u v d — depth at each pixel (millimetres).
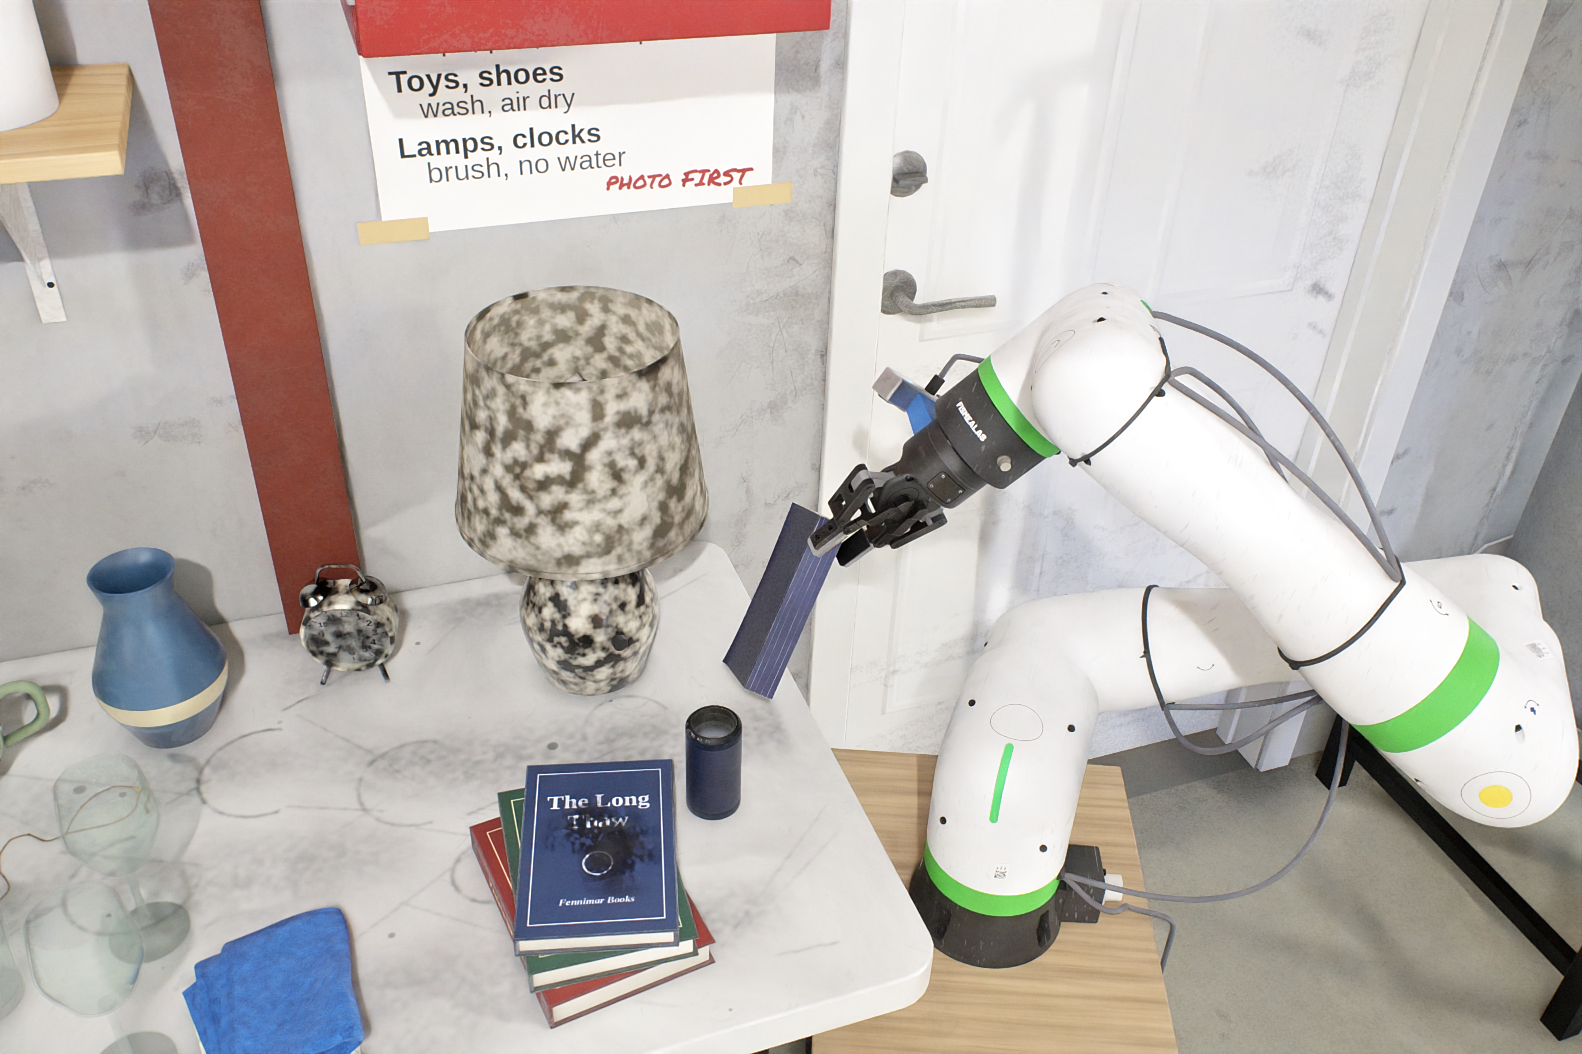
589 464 1265
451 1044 1145
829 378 1678
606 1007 1180
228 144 1255
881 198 1564
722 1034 1166
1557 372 2175
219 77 1222
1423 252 1922
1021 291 1849
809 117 1493
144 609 1322
